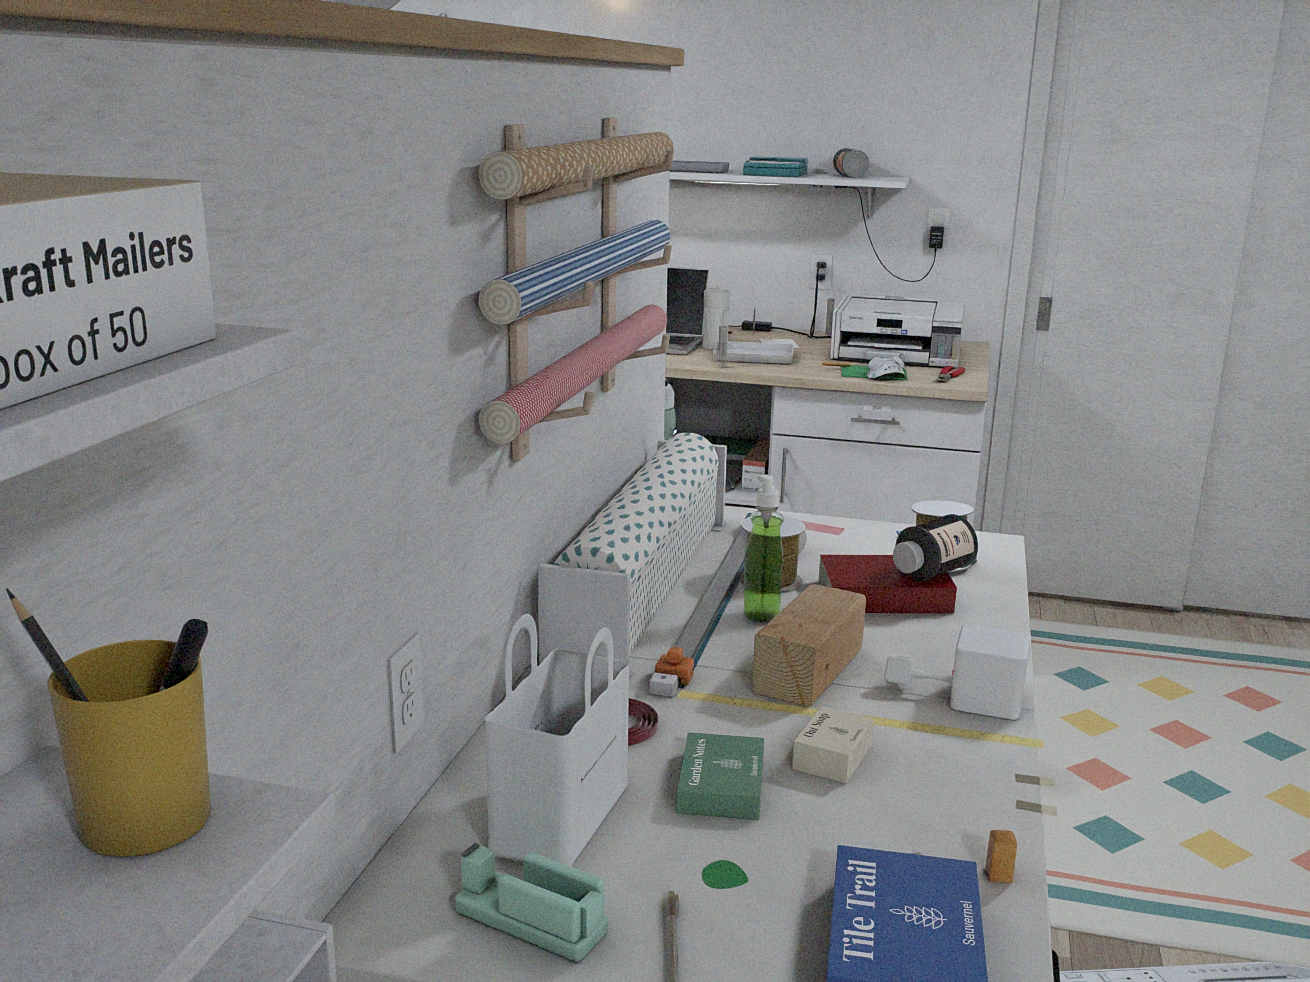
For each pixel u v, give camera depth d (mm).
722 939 1192
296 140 1025
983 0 3739
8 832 710
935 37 3805
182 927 634
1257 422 3972
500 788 1280
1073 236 3902
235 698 1019
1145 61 3699
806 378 3495
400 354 1253
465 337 1410
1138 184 3808
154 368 568
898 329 3645
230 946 739
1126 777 3175
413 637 1345
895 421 3449
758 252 4148
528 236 1575
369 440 1206
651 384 2270
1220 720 3475
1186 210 3797
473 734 1560
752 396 4292
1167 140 3750
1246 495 4051
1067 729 3404
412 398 1290
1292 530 4048
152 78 843
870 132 3939
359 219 1143
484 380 1479
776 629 1662
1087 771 3198
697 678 1714
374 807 1299
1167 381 3966
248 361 620
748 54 3959
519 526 1650
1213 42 3638
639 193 2063
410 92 1217
